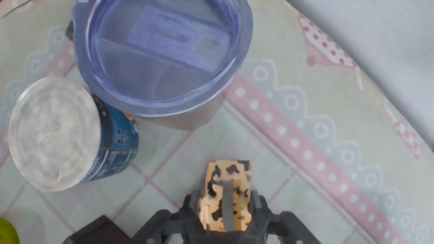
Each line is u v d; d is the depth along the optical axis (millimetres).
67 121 170
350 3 274
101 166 187
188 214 199
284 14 304
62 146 166
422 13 200
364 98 300
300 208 286
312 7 334
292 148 293
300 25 304
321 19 341
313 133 296
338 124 299
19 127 166
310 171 291
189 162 285
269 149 291
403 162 297
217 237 170
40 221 265
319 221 285
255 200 225
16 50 286
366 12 265
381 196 293
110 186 276
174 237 275
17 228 261
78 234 195
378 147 298
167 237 196
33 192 268
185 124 170
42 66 286
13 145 164
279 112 296
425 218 293
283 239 193
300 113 297
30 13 292
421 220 292
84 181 179
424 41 224
